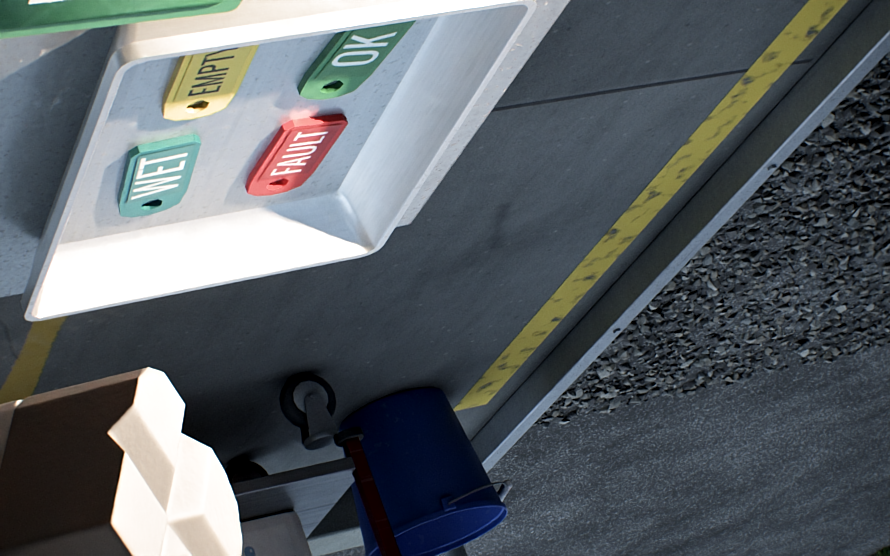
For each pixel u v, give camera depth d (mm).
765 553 9872
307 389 4053
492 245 3825
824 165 5590
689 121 3629
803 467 8586
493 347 4320
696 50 3384
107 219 1198
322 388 4064
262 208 1254
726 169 3846
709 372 6913
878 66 5103
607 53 3283
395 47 1133
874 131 5481
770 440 8003
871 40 3457
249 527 4033
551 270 4041
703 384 7017
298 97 1146
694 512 8606
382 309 3921
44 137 1099
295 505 4069
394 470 4298
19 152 1104
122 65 985
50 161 1124
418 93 1170
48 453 156
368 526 4320
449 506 4245
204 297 3590
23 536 151
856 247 6225
